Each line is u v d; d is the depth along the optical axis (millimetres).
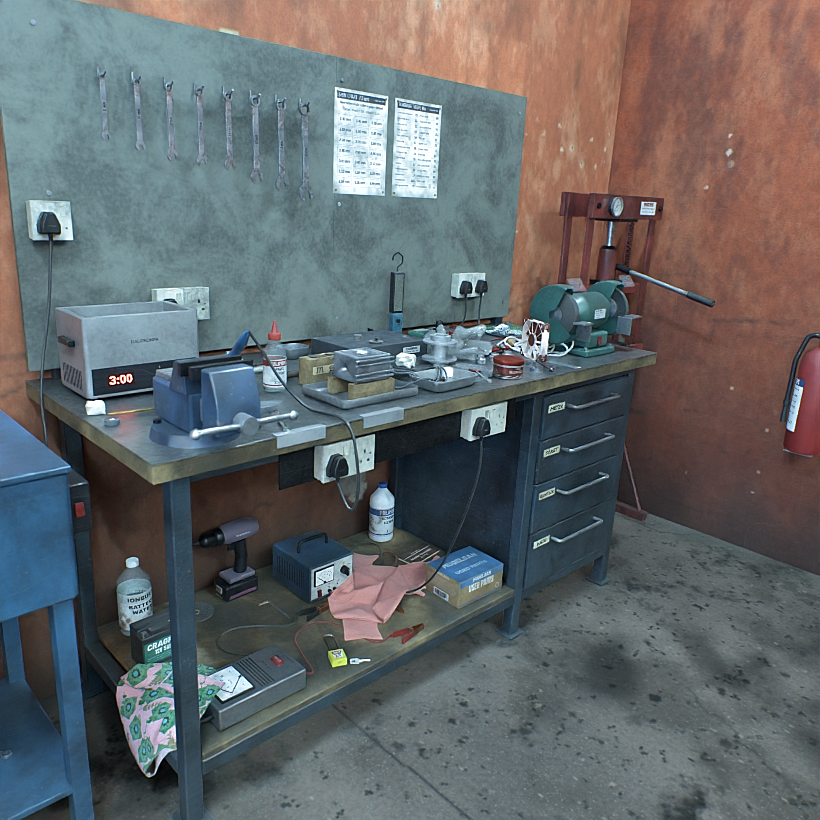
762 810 1711
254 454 1390
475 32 2459
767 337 2844
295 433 1442
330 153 2121
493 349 2305
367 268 2325
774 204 2746
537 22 2660
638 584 2715
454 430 1880
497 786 1742
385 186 2295
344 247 2240
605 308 2356
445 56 2393
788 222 2720
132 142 1725
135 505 2007
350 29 2116
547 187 2936
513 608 2317
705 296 2997
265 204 2013
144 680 1769
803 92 2613
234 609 2107
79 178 1663
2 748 1528
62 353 1630
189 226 1875
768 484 2935
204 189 1879
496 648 2282
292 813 1638
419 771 1776
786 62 2638
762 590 2717
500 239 2746
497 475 2320
